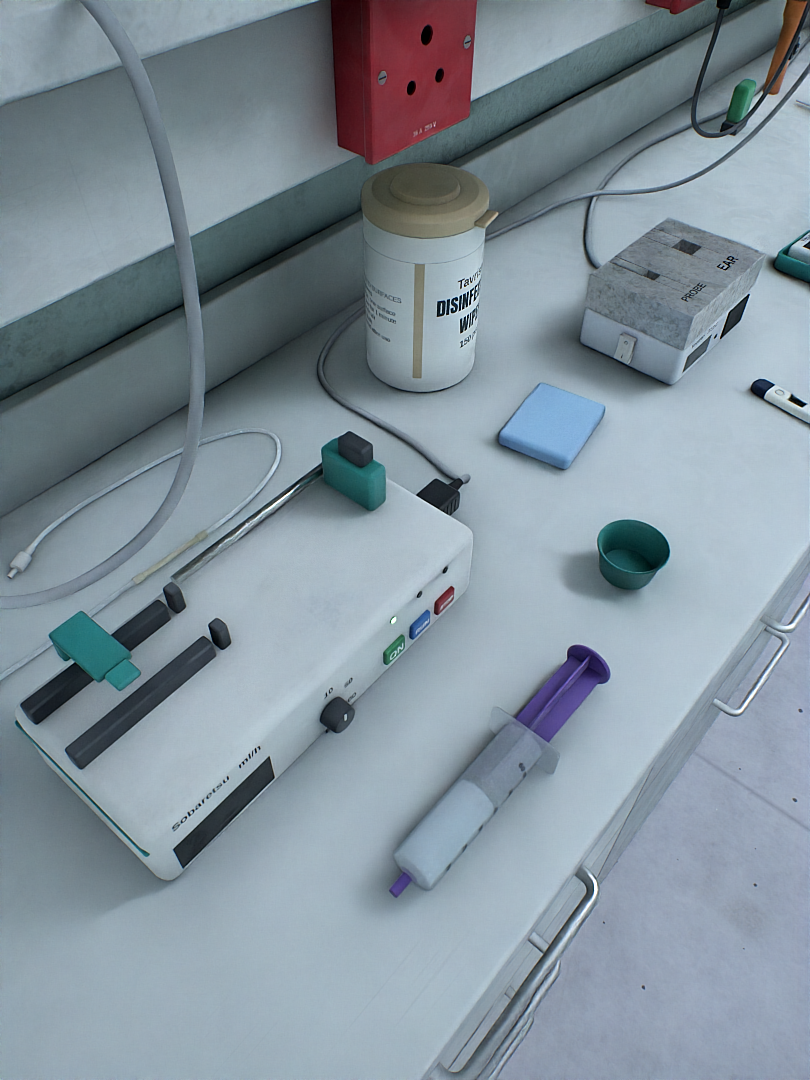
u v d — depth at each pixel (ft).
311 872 1.669
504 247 3.273
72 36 0.901
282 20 1.271
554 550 2.238
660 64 3.840
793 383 2.725
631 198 3.550
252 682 1.674
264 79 1.299
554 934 3.358
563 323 2.936
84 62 0.925
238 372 2.720
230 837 1.715
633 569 2.185
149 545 2.235
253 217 2.525
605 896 4.509
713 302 2.555
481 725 1.890
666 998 4.184
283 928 1.599
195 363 1.112
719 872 4.600
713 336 2.744
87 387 2.290
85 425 2.351
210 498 2.353
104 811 1.555
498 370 2.755
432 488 2.204
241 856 1.689
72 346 2.265
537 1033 4.076
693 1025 4.106
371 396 2.659
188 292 1.049
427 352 2.544
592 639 2.049
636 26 3.642
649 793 3.478
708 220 3.432
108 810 1.518
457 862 1.686
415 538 1.933
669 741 1.932
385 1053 1.464
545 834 1.726
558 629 2.068
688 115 4.125
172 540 2.248
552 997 4.182
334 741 1.860
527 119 3.365
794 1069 3.988
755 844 4.706
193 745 1.582
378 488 1.931
